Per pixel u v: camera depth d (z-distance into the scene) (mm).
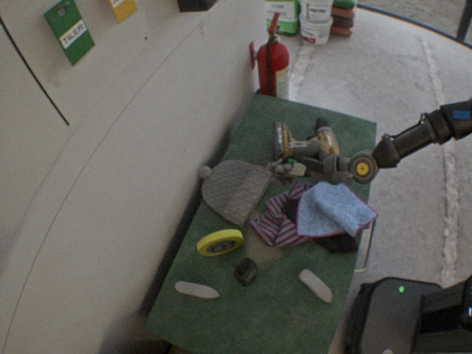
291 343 632
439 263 1174
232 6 842
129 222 668
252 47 1126
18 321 343
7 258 324
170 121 730
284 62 1091
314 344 622
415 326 850
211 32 777
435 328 705
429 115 426
